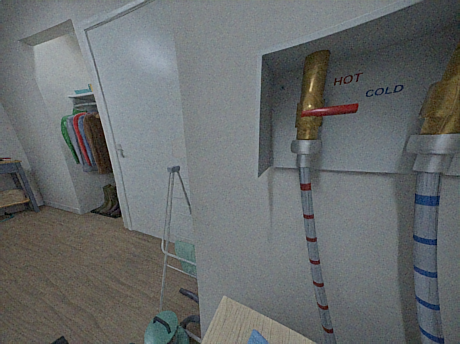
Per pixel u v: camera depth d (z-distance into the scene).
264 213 0.331
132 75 1.496
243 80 0.287
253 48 0.269
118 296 1.285
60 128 2.361
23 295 1.390
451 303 0.247
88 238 2.016
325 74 0.199
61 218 2.552
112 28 1.461
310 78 0.200
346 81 0.225
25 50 2.119
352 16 0.217
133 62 1.454
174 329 0.825
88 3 1.504
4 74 2.427
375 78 0.214
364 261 0.275
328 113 0.185
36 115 2.408
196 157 0.371
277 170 0.298
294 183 0.291
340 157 0.247
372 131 0.226
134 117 1.618
